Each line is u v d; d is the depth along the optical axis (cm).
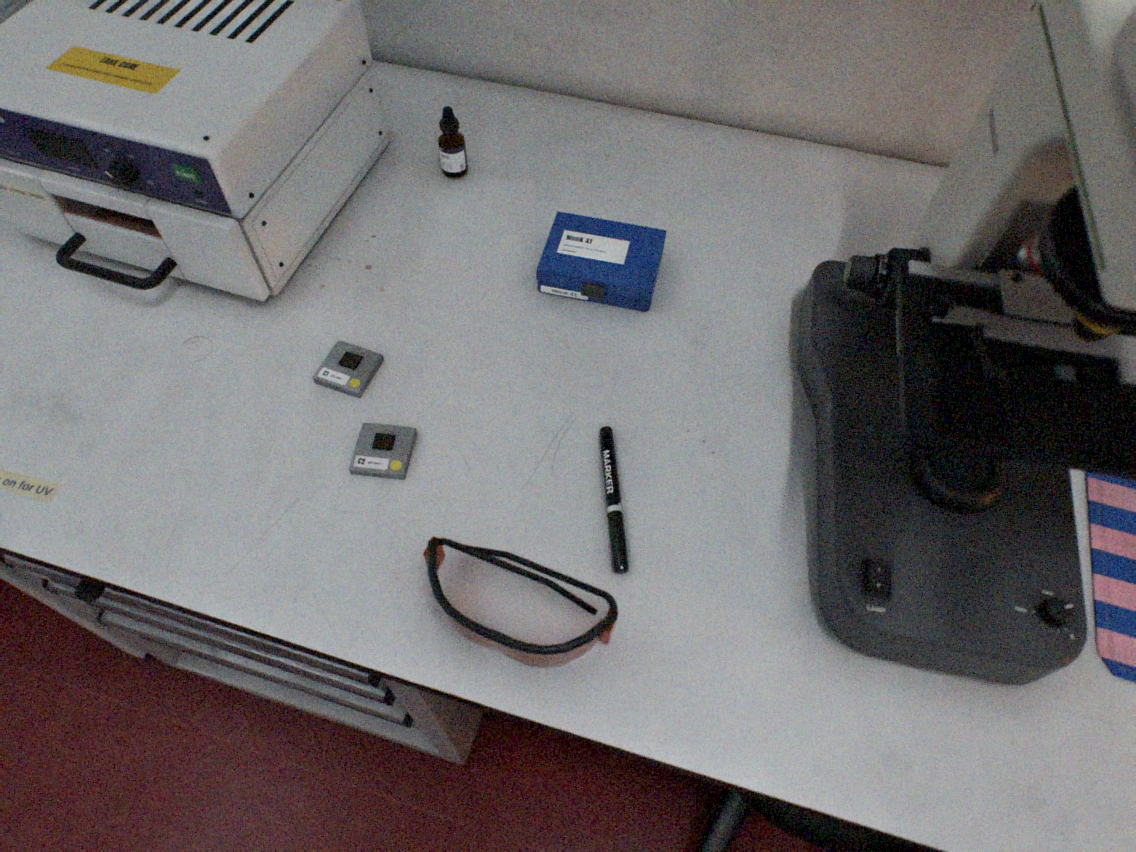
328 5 74.1
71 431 68.0
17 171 70.4
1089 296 40.9
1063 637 52.0
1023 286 50.0
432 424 68.7
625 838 116.2
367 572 60.8
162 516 63.4
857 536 56.1
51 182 69.7
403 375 71.8
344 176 81.8
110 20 72.3
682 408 69.9
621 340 74.3
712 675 56.5
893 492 58.2
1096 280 41.1
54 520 63.1
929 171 89.0
